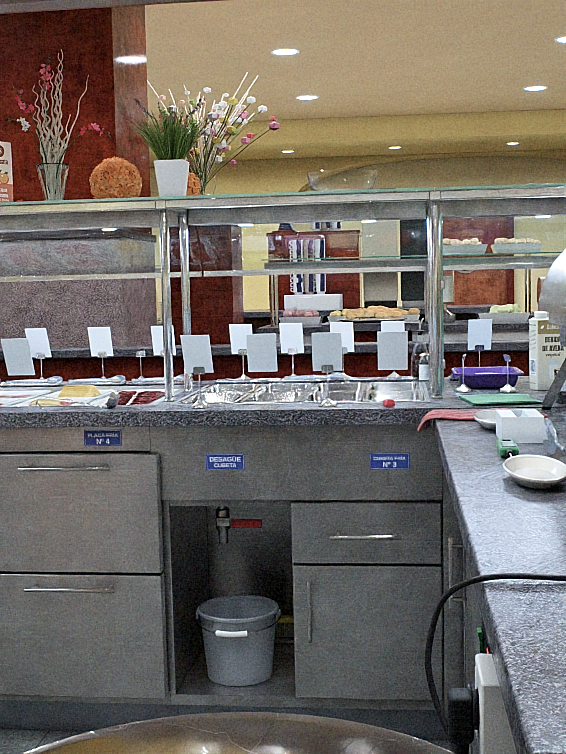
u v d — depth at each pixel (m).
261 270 3.272
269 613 2.776
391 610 2.621
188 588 2.909
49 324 5.019
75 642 2.691
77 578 2.674
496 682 0.906
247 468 2.630
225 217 2.996
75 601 2.681
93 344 3.401
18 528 2.680
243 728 0.464
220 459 2.635
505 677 0.800
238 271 3.281
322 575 2.632
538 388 2.843
